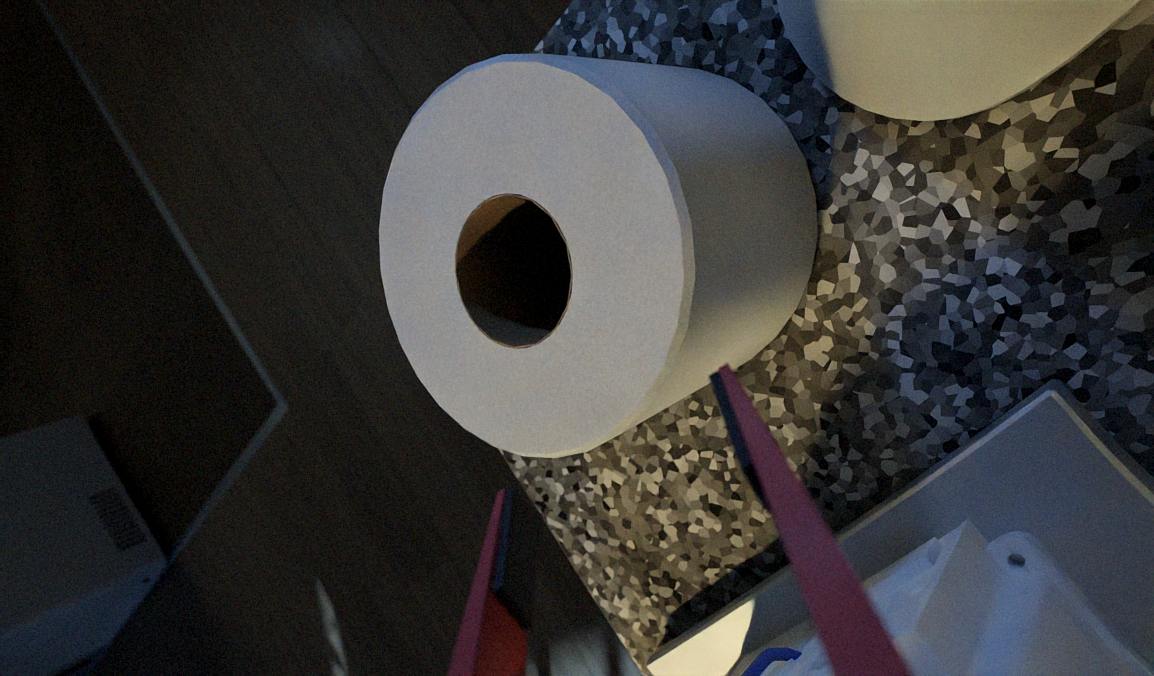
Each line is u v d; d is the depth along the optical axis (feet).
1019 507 0.761
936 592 0.680
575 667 5.516
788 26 0.763
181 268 6.897
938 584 0.690
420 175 0.767
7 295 9.603
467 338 0.801
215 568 8.501
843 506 0.937
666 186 0.617
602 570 1.209
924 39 0.623
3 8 7.378
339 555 6.908
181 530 8.697
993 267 0.748
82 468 8.734
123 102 6.612
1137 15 0.643
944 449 0.841
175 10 5.774
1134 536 0.702
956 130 0.726
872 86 0.713
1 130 8.281
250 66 5.476
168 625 9.864
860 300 0.845
